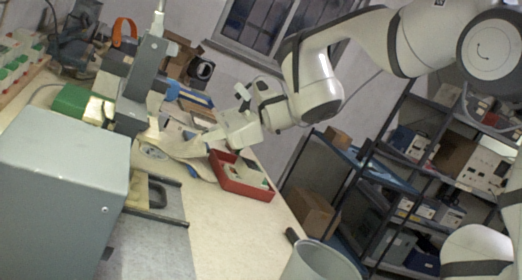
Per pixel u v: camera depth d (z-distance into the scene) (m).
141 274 0.481
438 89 3.214
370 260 2.978
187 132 1.071
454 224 3.198
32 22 1.470
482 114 2.821
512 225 0.500
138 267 0.490
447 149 3.101
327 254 0.615
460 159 2.967
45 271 0.383
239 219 0.763
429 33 0.564
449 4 0.539
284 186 3.190
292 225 0.850
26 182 0.348
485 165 2.969
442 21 0.547
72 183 0.358
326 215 2.805
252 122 0.807
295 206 2.926
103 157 0.425
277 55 0.822
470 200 3.769
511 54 0.431
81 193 0.364
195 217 0.695
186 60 1.805
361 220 3.218
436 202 3.028
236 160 0.920
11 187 0.346
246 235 0.718
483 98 3.336
